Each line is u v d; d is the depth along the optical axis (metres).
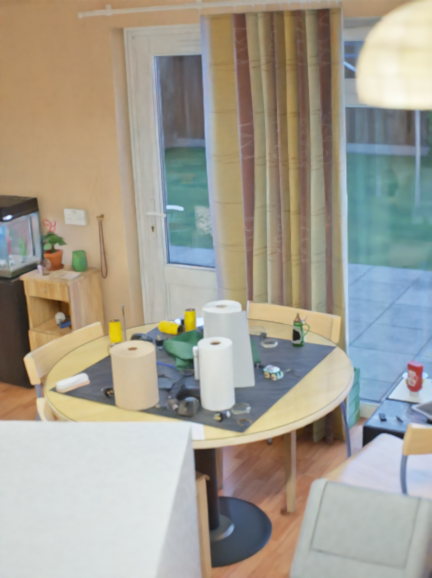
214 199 4.305
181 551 2.188
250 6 4.023
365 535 2.152
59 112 4.774
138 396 2.957
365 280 6.834
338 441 4.239
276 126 3.959
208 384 2.917
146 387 2.961
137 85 4.621
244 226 4.179
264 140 4.022
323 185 3.940
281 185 3.962
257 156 4.015
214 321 3.095
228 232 4.309
